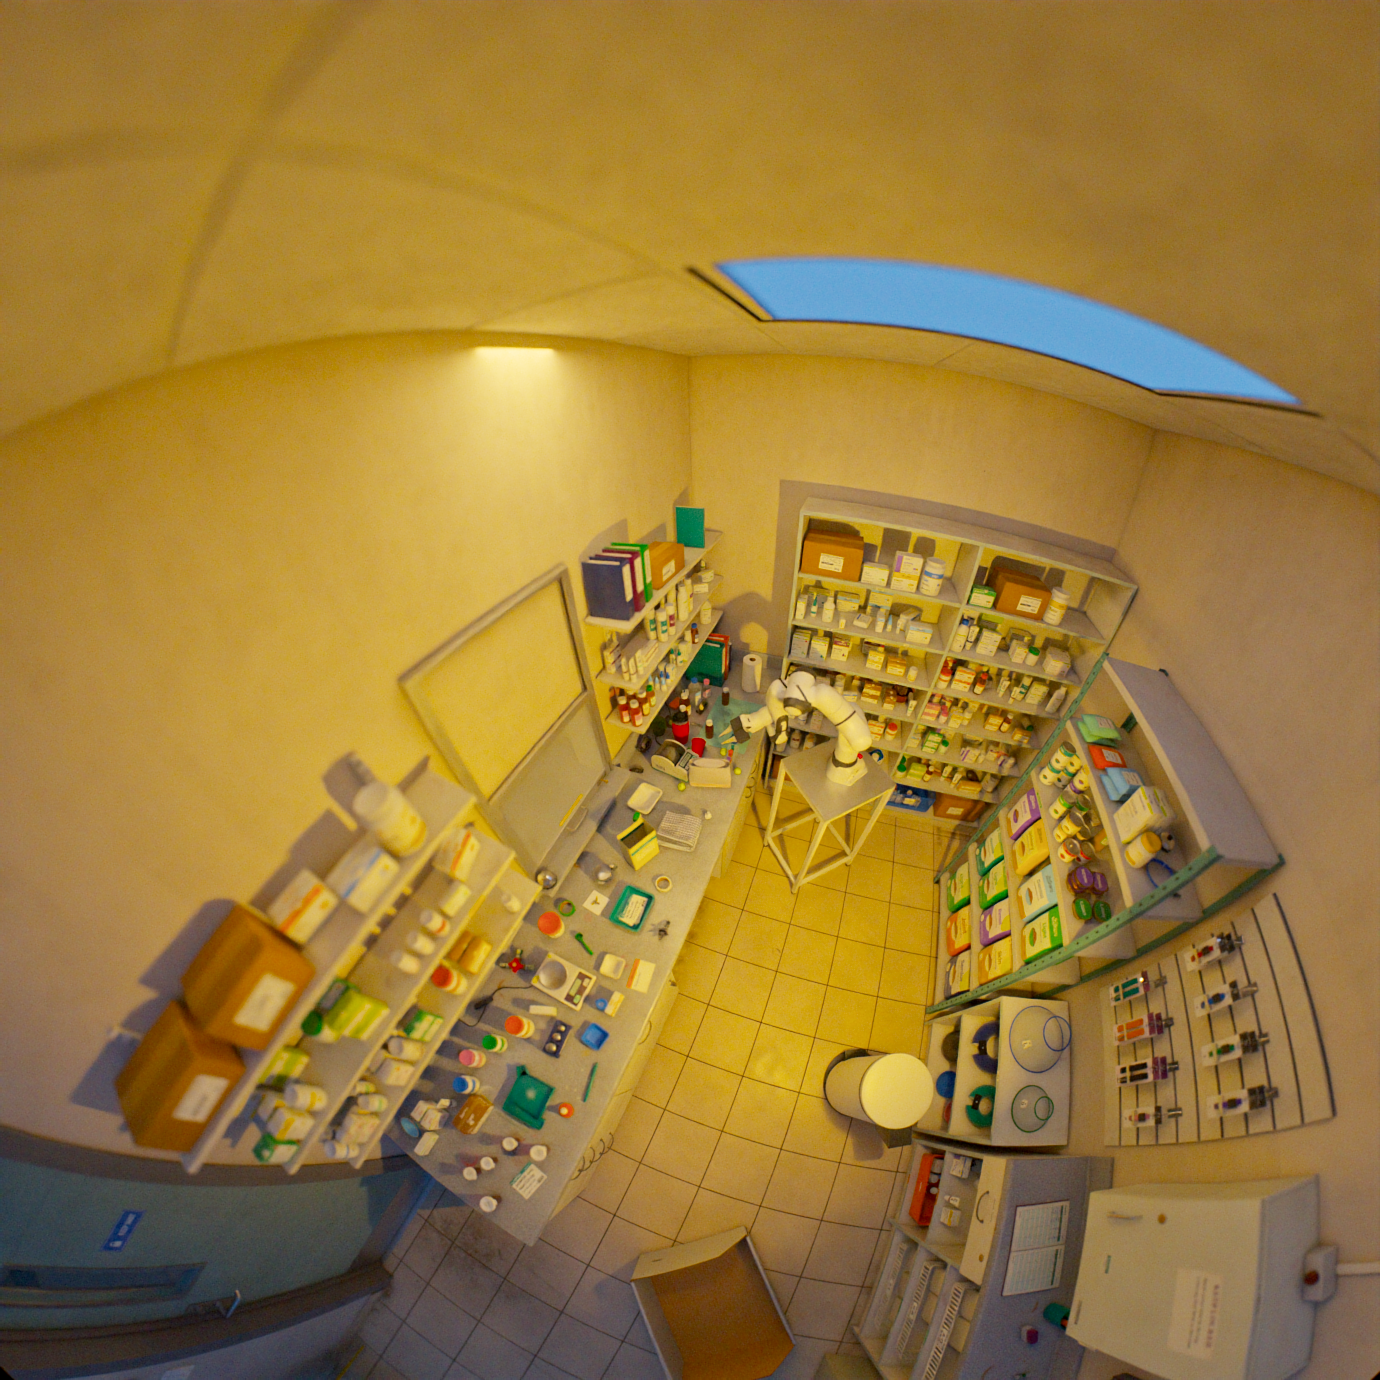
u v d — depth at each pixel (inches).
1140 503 44.75
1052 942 37.11
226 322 7.84
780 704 66.79
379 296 13.33
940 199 7.68
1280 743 16.71
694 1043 61.38
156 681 11.91
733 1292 20.83
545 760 74.40
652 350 54.68
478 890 34.49
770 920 82.72
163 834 11.92
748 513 81.86
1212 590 29.17
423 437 26.80
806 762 76.59
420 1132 25.44
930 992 64.11
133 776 10.39
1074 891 37.39
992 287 15.02
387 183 5.33
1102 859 40.55
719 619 100.75
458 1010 30.87
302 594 20.91
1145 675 37.92
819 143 6.11
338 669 24.74
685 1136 46.29
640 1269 22.69
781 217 11.48
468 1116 27.24
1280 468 15.40
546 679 51.35
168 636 12.42
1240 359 6.80
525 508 40.78
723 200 10.26
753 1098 51.85
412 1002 30.21
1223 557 26.85
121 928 7.74
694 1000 68.74
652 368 56.30
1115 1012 26.76
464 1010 40.24
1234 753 23.19
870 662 80.93
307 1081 15.85
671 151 6.95
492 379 31.06
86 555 6.93
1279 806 15.26
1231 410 13.25
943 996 59.47
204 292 5.14
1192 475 31.18
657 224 12.36
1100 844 41.03
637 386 54.05
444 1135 26.02
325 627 23.14
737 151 6.94
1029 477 54.78
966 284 15.85
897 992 65.61
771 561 86.37
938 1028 54.91
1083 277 9.21
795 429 68.04
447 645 34.65
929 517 65.93
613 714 69.27
